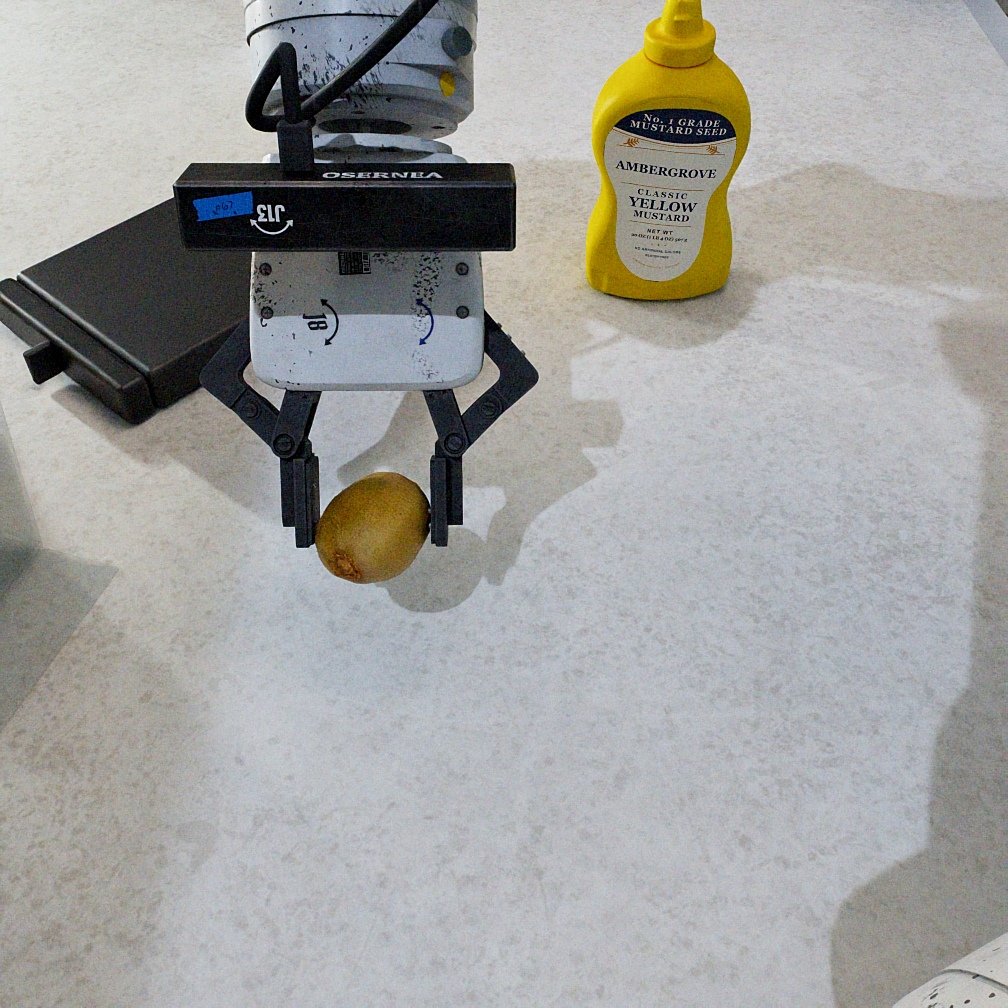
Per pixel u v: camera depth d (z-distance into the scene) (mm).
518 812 520
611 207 728
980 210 839
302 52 455
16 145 918
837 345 739
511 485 659
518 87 974
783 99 953
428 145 478
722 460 670
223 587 610
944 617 591
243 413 508
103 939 484
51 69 1002
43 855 509
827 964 473
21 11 1078
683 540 629
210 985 470
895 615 592
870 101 948
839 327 751
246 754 542
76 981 472
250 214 423
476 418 511
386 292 487
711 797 524
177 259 760
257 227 426
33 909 493
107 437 690
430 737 547
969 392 707
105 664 578
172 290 737
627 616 594
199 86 981
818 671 569
